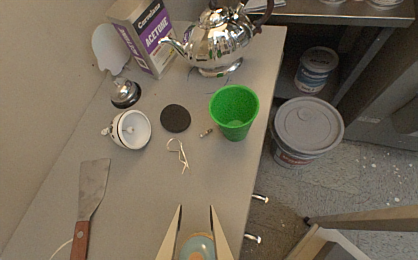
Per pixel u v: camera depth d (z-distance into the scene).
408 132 0.780
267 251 1.084
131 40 0.422
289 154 1.002
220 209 0.369
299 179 1.203
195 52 0.416
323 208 1.119
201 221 0.366
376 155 1.181
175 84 0.510
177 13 0.880
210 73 0.493
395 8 0.632
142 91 0.520
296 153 0.963
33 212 0.434
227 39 0.398
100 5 0.515
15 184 0.413
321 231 0.894
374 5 0.643
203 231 0.359
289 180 1.211
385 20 0.631
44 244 0.401
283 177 1.224
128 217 0.393
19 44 0.372
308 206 1.136
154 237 0.369
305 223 1.105
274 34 0.519
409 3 0.630
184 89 0.498
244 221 0.353
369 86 0.934
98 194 0.421
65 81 0.469
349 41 1.311
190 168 0.411
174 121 0.451
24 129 0.408
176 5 0.859
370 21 0.646
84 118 0.518
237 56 0.436
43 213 0.429
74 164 0.466
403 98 0.806
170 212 0.382
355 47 1.215
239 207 0.364
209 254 0.305
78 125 0.512
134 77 0.546
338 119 0.938
